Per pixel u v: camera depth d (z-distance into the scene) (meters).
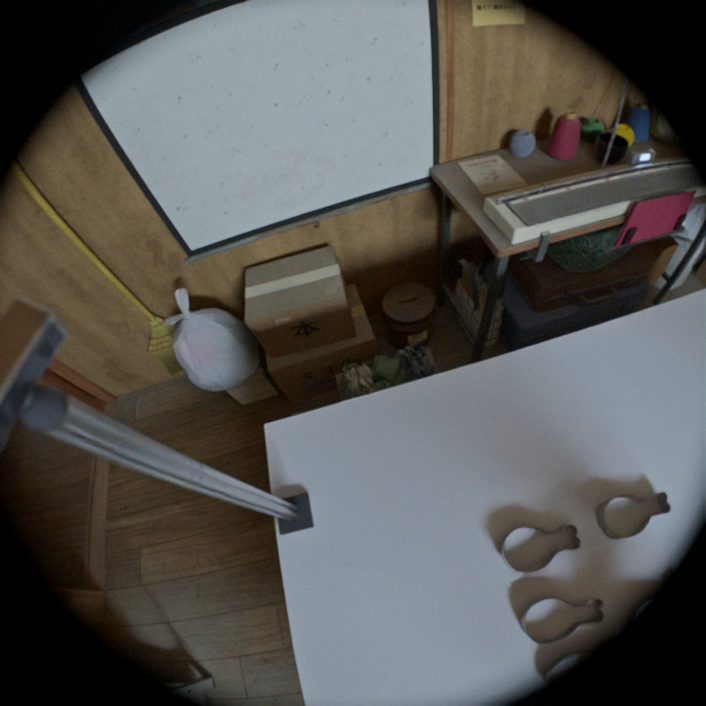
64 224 0.898
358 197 1.137
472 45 0.823
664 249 1.291
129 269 1.131
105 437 0.209
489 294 1.066
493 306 1.105
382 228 1.279
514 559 0.486
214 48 0.697
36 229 0.908
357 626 0.472
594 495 0.510
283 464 0.632
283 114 0.868
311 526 0.553
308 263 1.180
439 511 0.544
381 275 1.480
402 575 0.502
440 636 0.447
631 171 0.861
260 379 1.401
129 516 1.332
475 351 1.355
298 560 0.538
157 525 1.295
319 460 0.625
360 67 0.815
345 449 0.628
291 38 0.723
